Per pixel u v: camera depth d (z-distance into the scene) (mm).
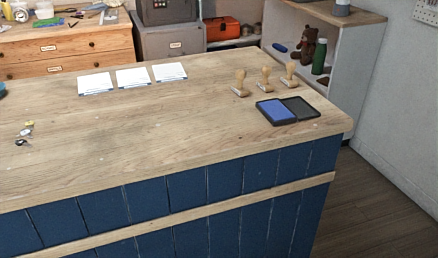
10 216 666
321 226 1675
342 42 1720
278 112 848
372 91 1944
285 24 2550
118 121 852
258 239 1018
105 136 796
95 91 994
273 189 890
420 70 1615
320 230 1654
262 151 788
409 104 1715
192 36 2265
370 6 1833
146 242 850
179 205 814
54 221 711
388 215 1726
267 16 2461
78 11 2265
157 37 2188
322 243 1590
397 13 1676
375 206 1779
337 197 1839
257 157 811
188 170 758
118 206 748
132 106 916
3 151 753
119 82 1043
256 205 918
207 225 905
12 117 878
